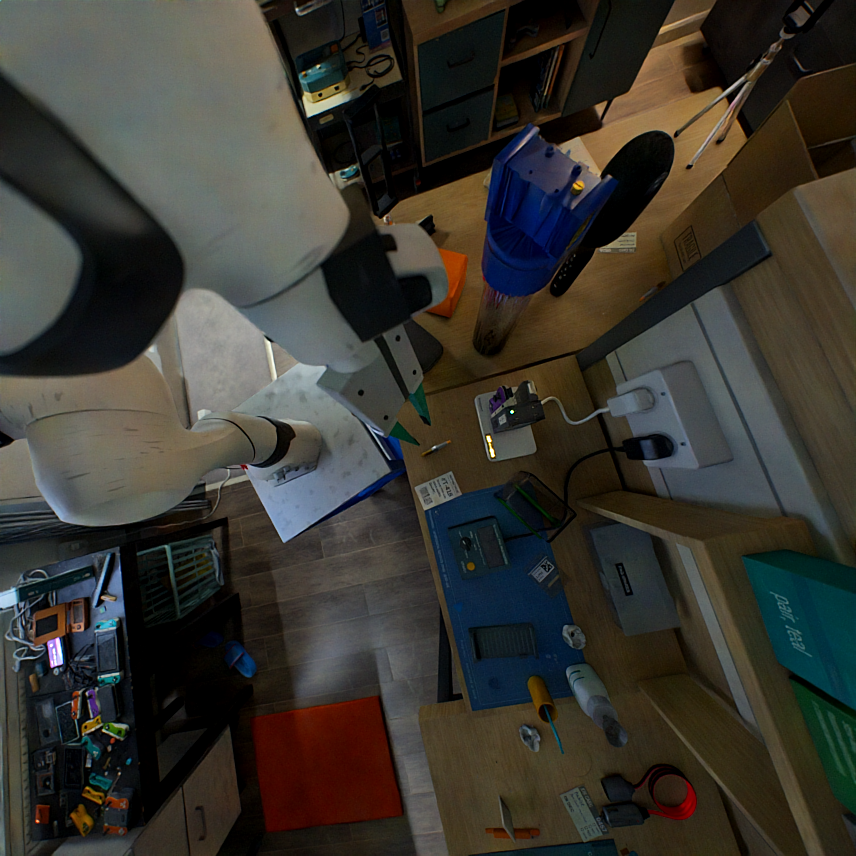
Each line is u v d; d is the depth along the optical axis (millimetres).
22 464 795
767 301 203
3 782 801
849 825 179
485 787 422
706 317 239
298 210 83
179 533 1090
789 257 180
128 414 242
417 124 1151
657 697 358
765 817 239
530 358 496
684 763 393
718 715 321
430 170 1334
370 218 96
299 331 114
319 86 970
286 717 1186
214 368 1439
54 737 844
